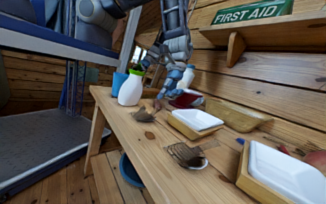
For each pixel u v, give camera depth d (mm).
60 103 962
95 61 457
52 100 1369
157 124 258
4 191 424
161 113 333
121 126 212
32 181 508
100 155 588
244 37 398
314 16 239
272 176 155
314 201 125
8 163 483
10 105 1097
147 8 2175
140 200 437
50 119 828
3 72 995
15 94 1166
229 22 379
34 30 291
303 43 340
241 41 417
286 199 110
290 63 374
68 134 731
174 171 144
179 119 241
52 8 893
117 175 509
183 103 447
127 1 398
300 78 357
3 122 690
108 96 358
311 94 341
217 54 551
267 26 305
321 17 233
